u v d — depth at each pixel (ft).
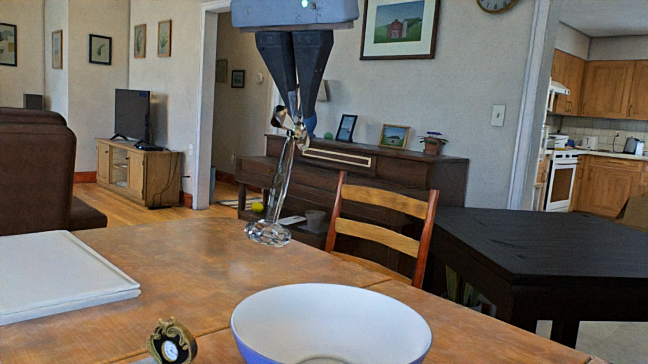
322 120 11.849
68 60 18.604
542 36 7.915
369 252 9.266
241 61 21.471
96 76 19.403
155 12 18.201
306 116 1.420
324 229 8.818
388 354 2.374
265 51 1.402
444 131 9.374
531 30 8.078
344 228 5.484
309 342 2.519
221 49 22.611
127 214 15.121
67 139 5.653
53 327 2.589
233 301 3.127
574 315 4.415
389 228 8.884
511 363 2.630
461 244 5.079
